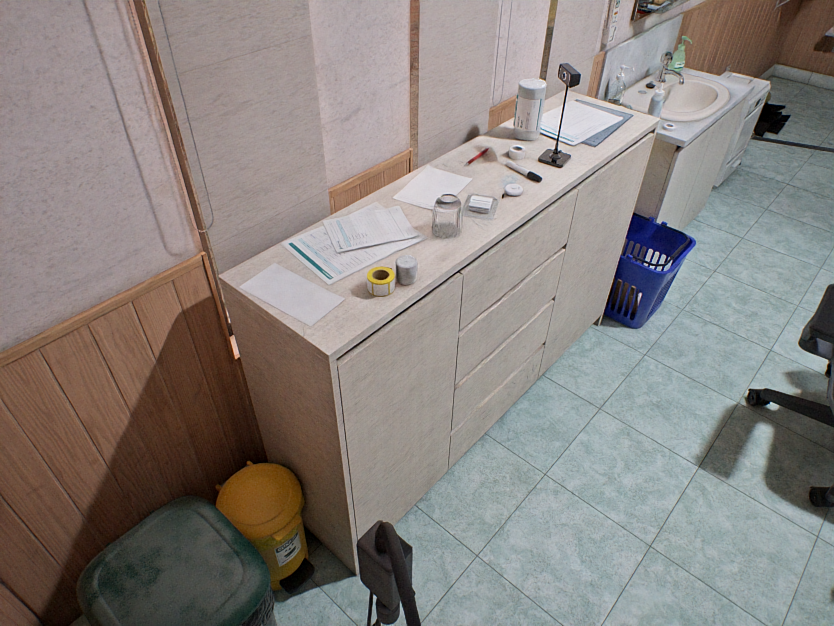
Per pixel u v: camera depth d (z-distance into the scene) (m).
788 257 3.123
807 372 2.506
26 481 1.313
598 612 1.764
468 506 2.017
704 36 3.372
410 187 1.678
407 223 1.538
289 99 1.364
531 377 2.280
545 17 2.064
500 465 2.140
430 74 1.699
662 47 2.937
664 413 2.330
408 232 1.506
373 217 1.552
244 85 1.259
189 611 1.180
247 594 1.216
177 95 1.159
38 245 1.112
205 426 1.675
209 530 1.313
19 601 1.443
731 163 3.585
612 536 1.944
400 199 1.630
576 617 1.752
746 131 3.497
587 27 2.266
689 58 3.348
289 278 1.363
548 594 1.801
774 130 4.247
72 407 1.318
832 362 2.009
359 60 1.507
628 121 2.037
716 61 3.756
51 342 1.210
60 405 1.291
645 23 2.712
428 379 1.587
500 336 1.843
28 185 1.052
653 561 1.883
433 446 1.833
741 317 2.762
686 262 3.076
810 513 2.017
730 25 3.641
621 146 1.896
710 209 3.469
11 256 1.084
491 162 1.801
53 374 1.247
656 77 2.910
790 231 3.308
